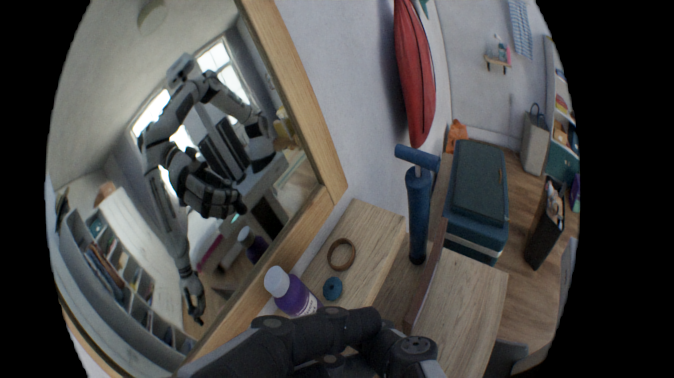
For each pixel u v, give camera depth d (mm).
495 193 449
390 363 63
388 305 410
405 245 494
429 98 412
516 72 558
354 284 247
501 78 791
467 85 1238
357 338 87
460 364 195
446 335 267
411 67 319
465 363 186
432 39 781
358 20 294
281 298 182
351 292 241
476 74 1065
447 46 1182
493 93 978
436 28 924
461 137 1073
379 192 445
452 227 573
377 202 446
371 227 297
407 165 568
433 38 807
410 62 313
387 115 418
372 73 350
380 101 386
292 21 206
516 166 886
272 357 53
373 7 322
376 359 76
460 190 583
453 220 565
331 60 267
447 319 290
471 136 1502
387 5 365
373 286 231
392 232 268
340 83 290
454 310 291
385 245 261
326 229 327
